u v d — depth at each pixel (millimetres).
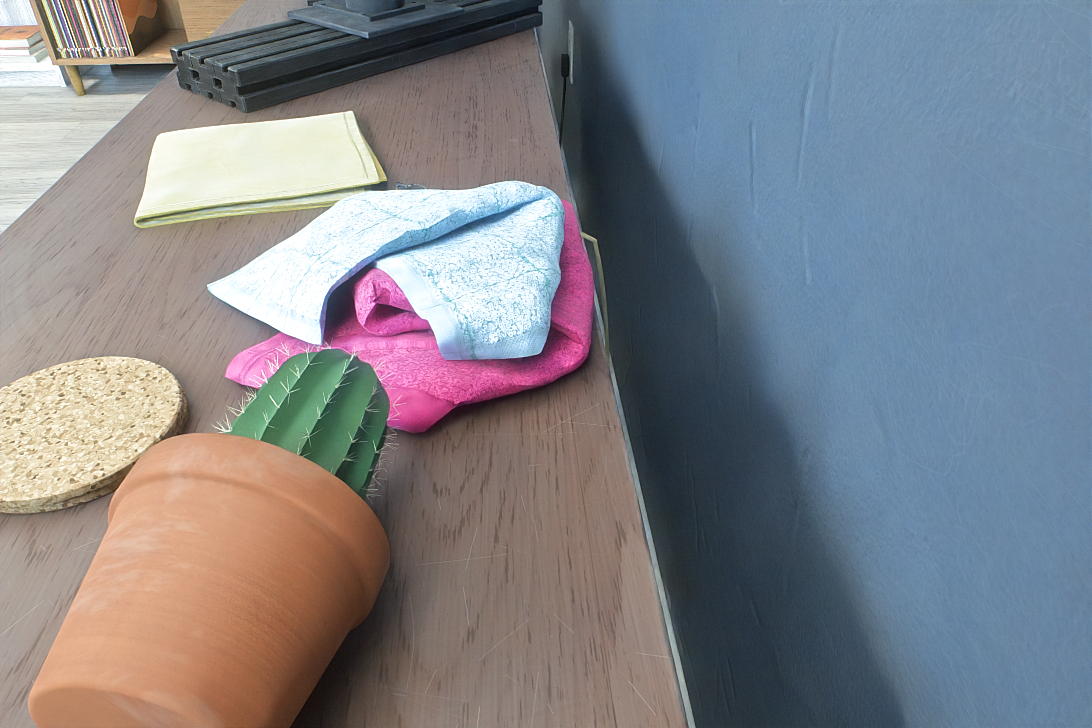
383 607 292
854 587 402
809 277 444
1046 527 256
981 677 295
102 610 203
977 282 288
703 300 677
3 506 324
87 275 489
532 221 436
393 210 438
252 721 202
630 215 1028
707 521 694
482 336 367
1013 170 265
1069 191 240
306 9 860
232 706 198
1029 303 260
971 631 301
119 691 188
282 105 744
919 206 325
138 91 2714
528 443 364
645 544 317
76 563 309
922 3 317
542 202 443
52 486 326
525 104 745
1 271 493
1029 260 259
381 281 388
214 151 626
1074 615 245
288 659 215
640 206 954
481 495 338
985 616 291
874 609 381
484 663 274
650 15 849
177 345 428
